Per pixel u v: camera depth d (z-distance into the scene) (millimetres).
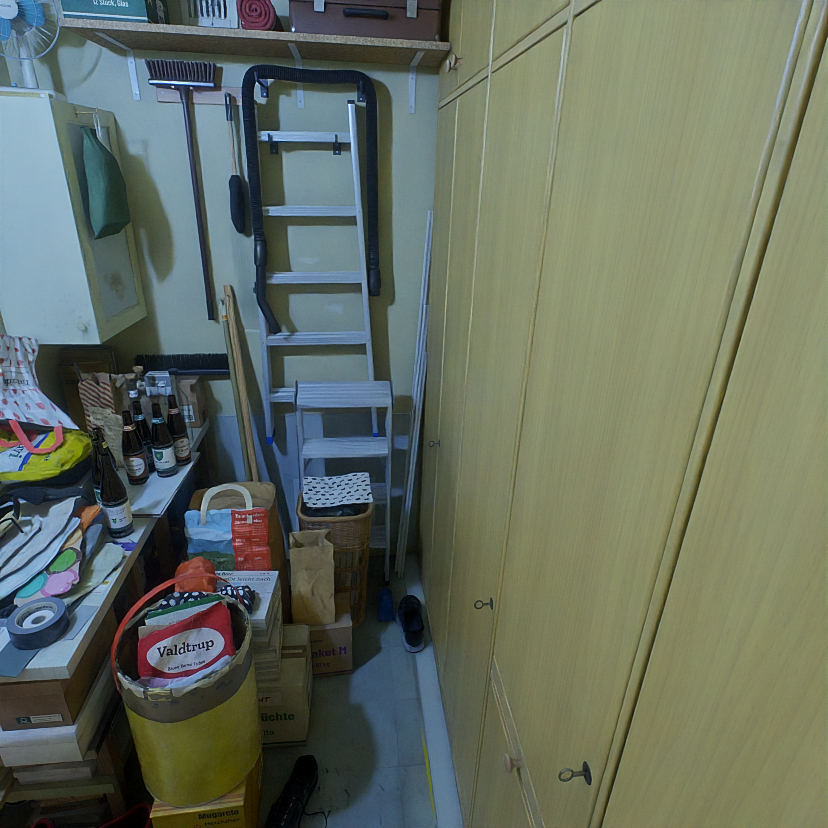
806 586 383
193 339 2251
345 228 2138
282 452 2499
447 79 1757
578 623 777
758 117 422
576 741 789
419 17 1653
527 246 980
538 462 936
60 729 1258
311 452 2233
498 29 1150
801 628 387
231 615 1524
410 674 2146
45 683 1201
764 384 419
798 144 384
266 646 1669
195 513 1810
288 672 1783
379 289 2167
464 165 1512
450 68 1598
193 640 1399
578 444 768
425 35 1673
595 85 700
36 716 1241
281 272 2151
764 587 422
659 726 571
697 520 503
